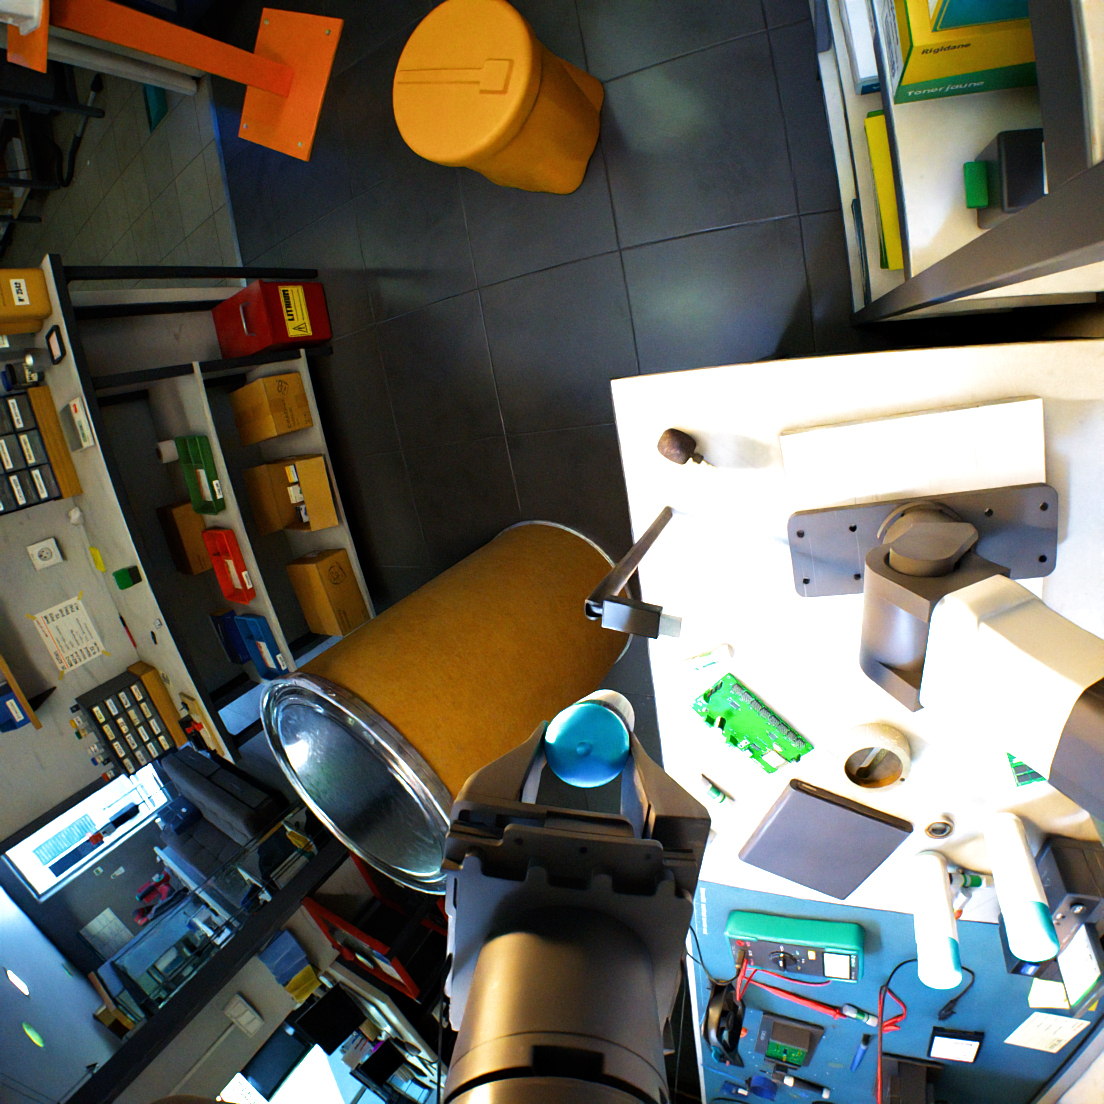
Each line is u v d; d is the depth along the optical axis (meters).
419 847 0.883
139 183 1.962
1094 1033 0.415
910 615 0.231
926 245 0.360
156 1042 1.254
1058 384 0.280
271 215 1.656
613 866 0.142
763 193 1.034
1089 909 0.312
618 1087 0.083
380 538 1.952
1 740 1.050
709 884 0.584
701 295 1.180
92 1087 1.085
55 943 3.688
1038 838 0.382
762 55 0.915
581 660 1.258
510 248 1.334
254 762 3.715
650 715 1.690
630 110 1.075
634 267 1.221
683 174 1.089
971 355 0.300
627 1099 0.079
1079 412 0.279
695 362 1.245
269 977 1.689
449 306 1.477
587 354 1.355
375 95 1.318
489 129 0.854
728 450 0.400
